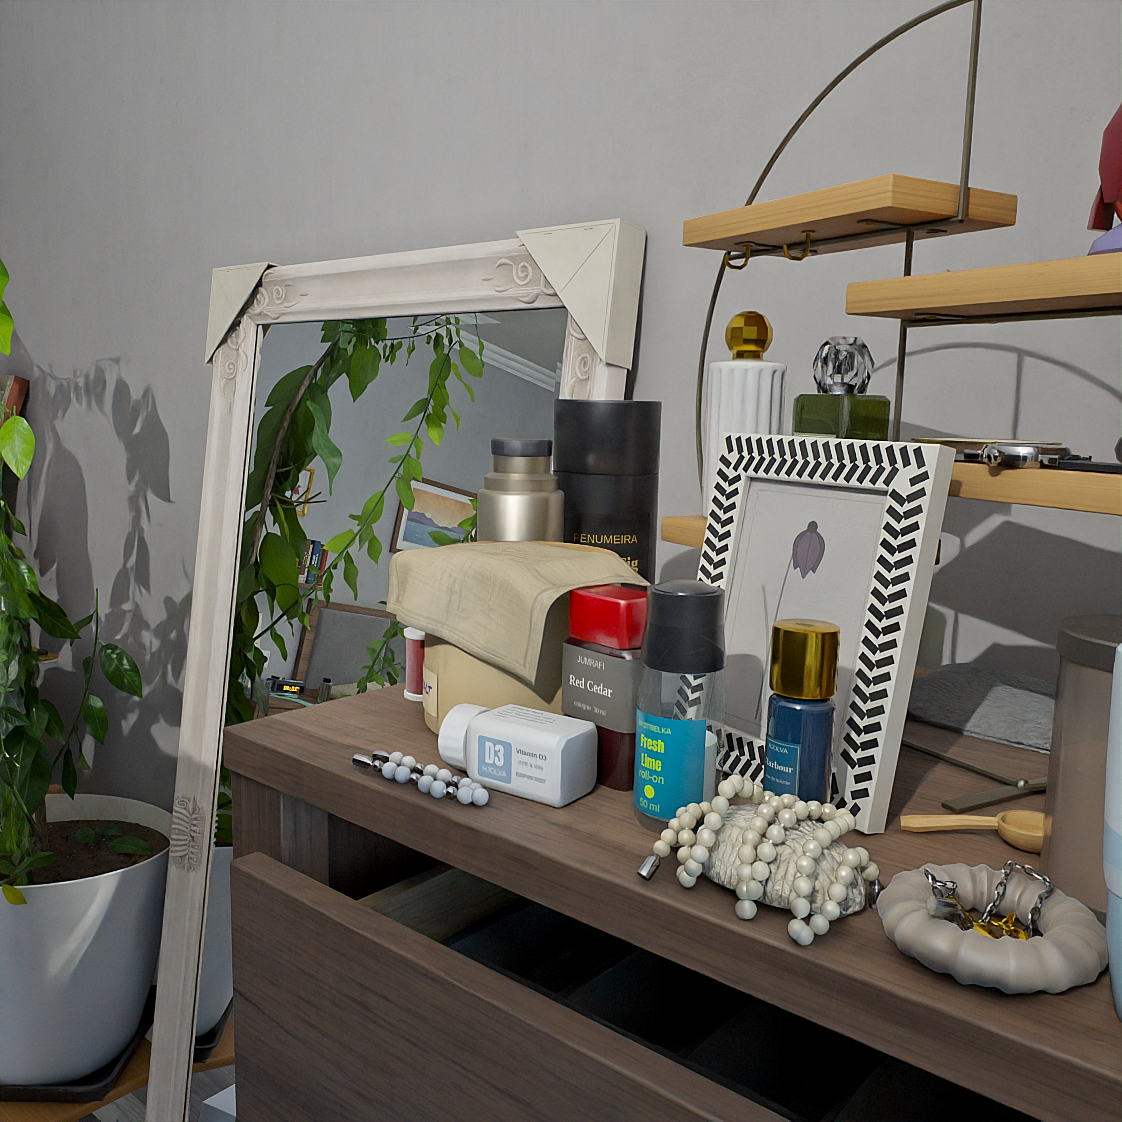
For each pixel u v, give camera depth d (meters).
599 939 0.686
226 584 1.489
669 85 1.032
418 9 1.244
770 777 0.441
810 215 0.558
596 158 1.097
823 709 0.430
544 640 0.552
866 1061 0.591
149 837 1.706
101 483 1.865
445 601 0.553
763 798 0.419
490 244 1.150
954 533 0.893
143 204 1.684
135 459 1.779
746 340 0.656
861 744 0.465
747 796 0.413
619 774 0.506
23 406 2.040
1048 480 0.444
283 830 0.571
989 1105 0.581
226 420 1.497
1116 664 0.318
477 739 0.502
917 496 0.457
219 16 1.502
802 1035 0.617
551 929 0.711
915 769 0.548
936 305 0.490
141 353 1.733
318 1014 0.504
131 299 1.737
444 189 1.245
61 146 1.840
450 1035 0.442
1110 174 0.421
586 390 1.064
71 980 1.478
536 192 1.154
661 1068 0.382
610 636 0.502
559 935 0.719
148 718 1.838
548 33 1.122
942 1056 0.332
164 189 1.639
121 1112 2.028
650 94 1.047
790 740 0.432
